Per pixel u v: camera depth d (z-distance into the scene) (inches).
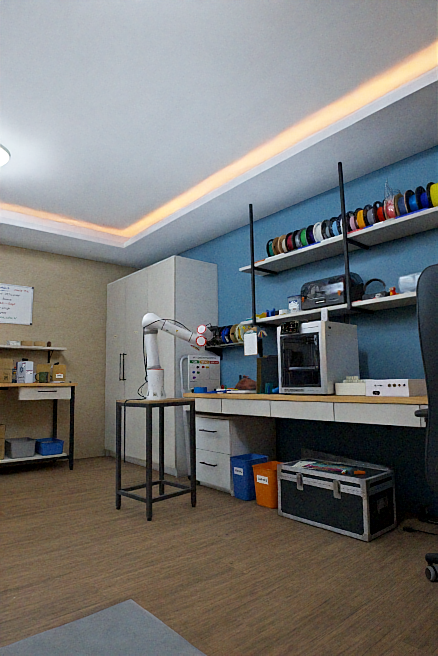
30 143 113.17
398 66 86.13
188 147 117.75
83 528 94.93
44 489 130.20
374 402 85.03
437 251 101.58
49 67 85.05
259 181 122.89
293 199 135.61
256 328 136.05
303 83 91.84
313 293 120.08
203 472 131.37
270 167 114.74
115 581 68.93
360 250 118.70
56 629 54.26
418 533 87.46
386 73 88.34
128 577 70.44
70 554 80.06
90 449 188.20
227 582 68.38
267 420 134.36
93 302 197.25
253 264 135.86
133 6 71.06
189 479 141.50
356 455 114.91
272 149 119.40
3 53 80.43
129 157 122.38
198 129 109.14
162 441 122.85
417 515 99.21
